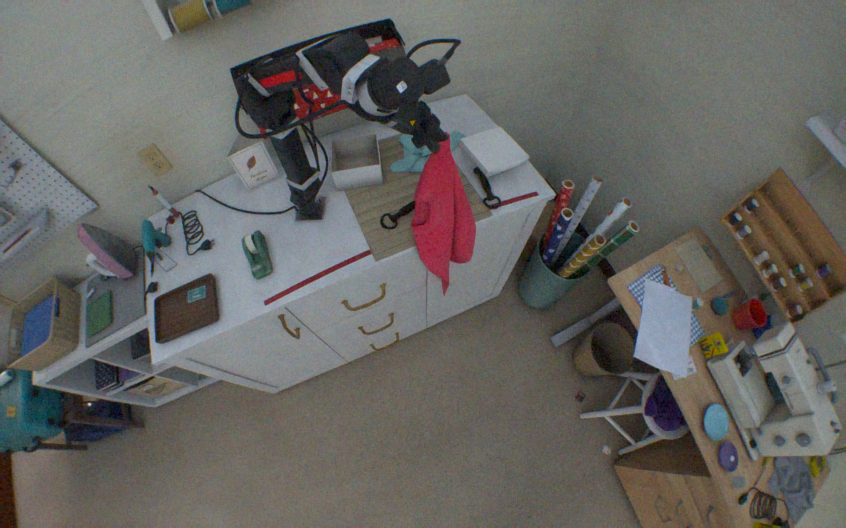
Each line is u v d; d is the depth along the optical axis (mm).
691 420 769
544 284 1446
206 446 1451
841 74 372
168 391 1495
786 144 606
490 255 1171
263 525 1298
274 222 900
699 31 693
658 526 1061
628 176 1342
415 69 381
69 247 838
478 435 1474
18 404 796
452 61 993
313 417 1523
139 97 627
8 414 773
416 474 1408
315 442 1473
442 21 840
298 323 956
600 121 1347
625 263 1600
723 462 699
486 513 1321
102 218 846
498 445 1450
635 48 965
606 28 1029
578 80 1280
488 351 1638
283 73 431
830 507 611
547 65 1144
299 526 1304
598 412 1356
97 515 1231
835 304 587
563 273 1300
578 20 967
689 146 967
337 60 363
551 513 1301
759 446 665
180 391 1531
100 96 557
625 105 1165
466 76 1074
